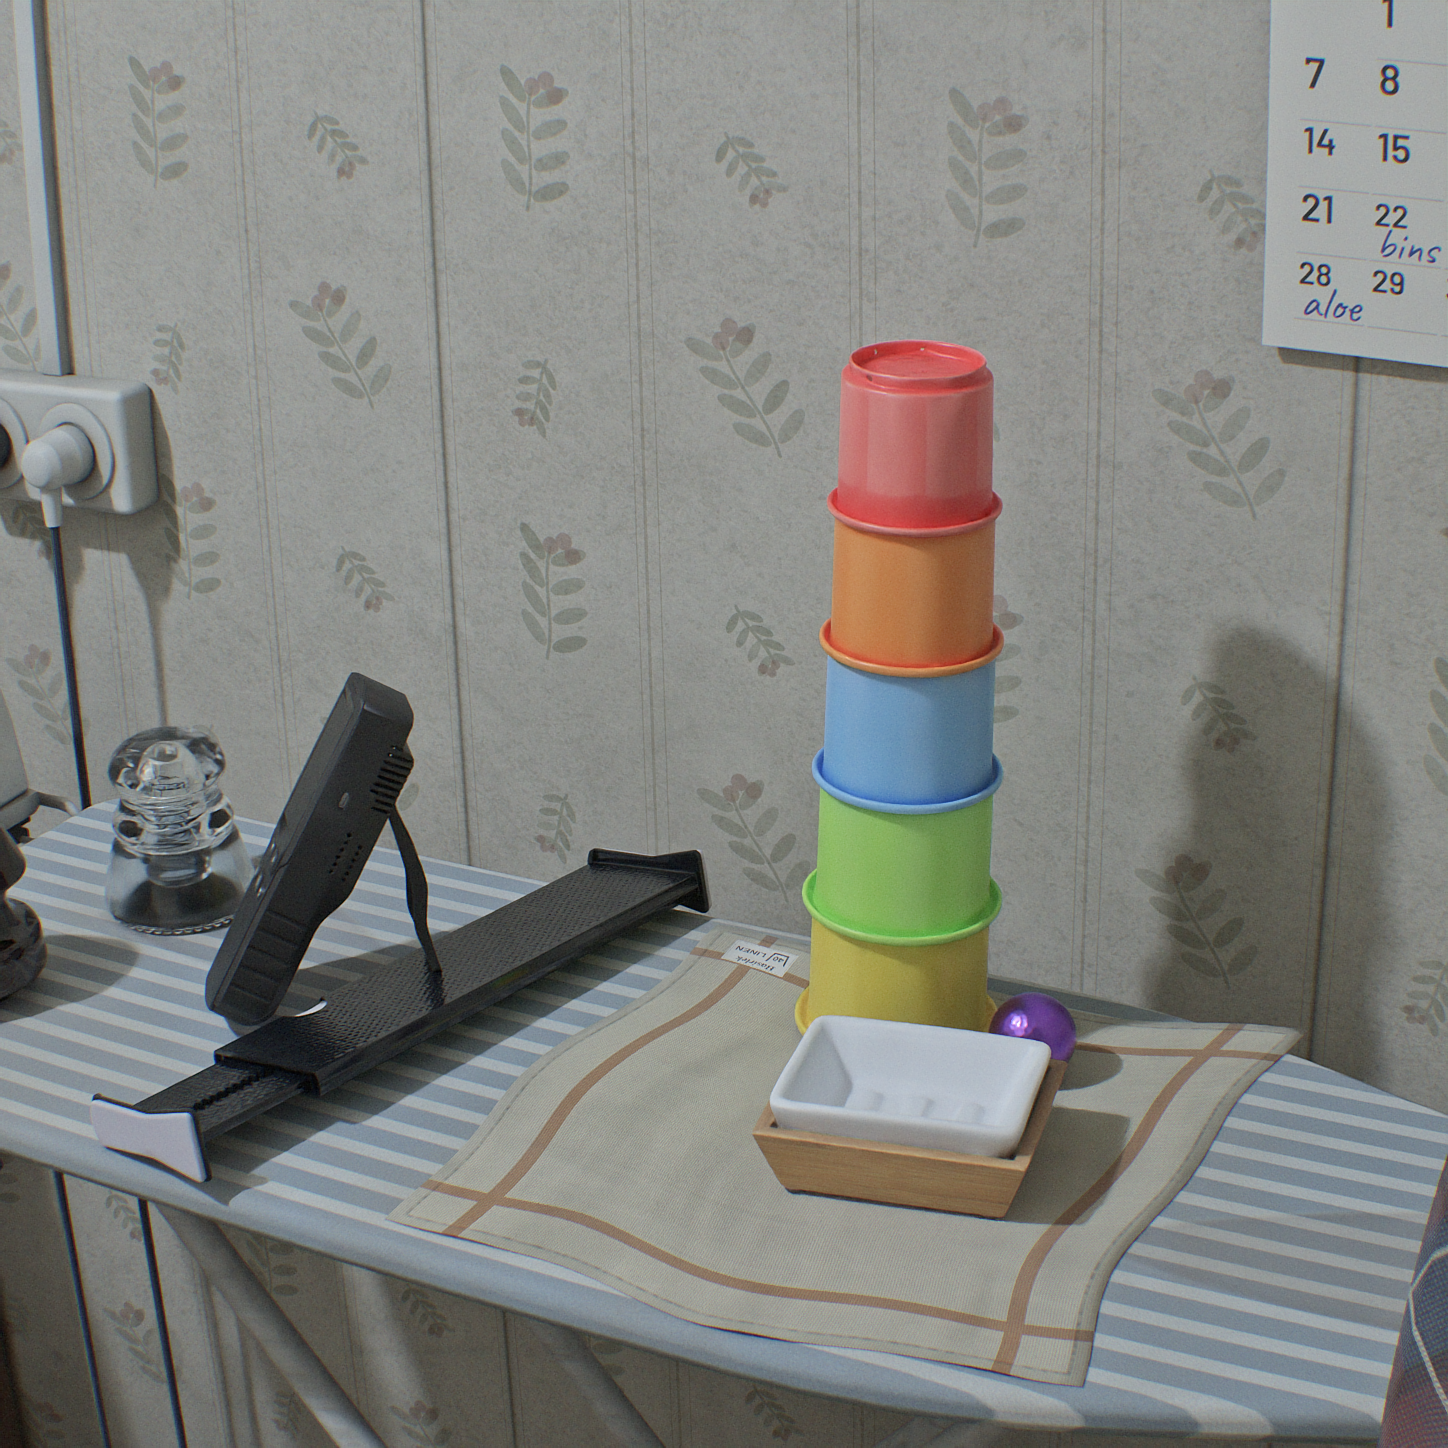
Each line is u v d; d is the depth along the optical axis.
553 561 1.519
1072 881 1.439
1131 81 1.263
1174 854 1.405
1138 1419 1.035
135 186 1.560
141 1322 1.938
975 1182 1.148
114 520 1.661
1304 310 1.255
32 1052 1.313
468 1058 1.307
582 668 1.536
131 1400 1.980
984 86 1.299
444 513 1.541
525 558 1.527
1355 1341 1.066
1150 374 1.315
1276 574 1.322
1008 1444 1.600
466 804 1.611
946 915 1.264
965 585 1.204
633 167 1.404
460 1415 1.812
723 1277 1.124
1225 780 1.376
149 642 1.684
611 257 1.430
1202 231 1.275
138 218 1.568
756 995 1.363
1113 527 1.354
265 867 1.337
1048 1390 1.044
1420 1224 1.146
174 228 1.558
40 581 1.711
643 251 1.420
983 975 1.301
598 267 1.436
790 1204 1.178
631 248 1.423
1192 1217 1.159
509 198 1.446
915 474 1.177
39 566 1.706
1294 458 1.296
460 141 1.447
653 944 1.420
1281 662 1.338
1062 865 1.438
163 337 1.591
